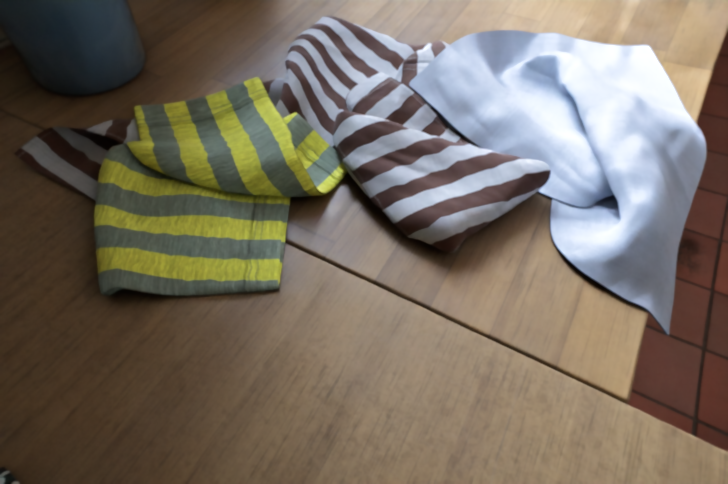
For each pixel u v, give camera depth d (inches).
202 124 16.40
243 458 10.40
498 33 18.84
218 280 12.89
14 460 10.46
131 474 10.24
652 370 49.97
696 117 17.19
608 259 12.79
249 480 10.15
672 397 48.38
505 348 11.95
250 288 12.77
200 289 12.75
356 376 11.48
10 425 10.87
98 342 12.01
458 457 10.44
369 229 14.19
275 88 17.18
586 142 15.56
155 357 11.77
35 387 11.36
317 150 15.64
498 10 21.64
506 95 16.15
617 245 12.75
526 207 14.73
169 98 17.83
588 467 10.37
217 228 13.81
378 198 14.13
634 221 12.70
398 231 14.15
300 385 11.34
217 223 13.89
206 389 11.29
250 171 14.21
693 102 17.66
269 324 12.29
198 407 11.05
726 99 75.86
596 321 12.42
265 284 12.83
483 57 17.68
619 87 15.43
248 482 10.13
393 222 13.87
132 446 10.57
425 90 16.11
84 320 12.37
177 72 18.79
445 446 10.56
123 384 11.38
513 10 21.62
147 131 16.03
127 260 12.70
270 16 21.32
